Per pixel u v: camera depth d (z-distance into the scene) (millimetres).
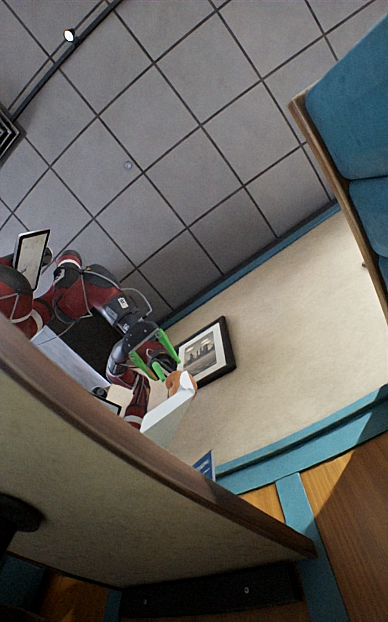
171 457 244
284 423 695
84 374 1864
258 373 953
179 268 2164
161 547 339
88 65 1459
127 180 1839
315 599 329
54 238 2034
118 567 414
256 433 731
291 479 531
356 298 891
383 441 467
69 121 1626
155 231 2023
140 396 1061
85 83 1512
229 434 798
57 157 1741
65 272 740
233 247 2079
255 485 575
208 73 1498
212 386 1080
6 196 1858
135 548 346
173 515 274
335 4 1267
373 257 443
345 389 644
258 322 1249
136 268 2163
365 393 592
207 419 928
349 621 285
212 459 476
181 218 1976
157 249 2090
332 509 431
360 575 324
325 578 344
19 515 261
